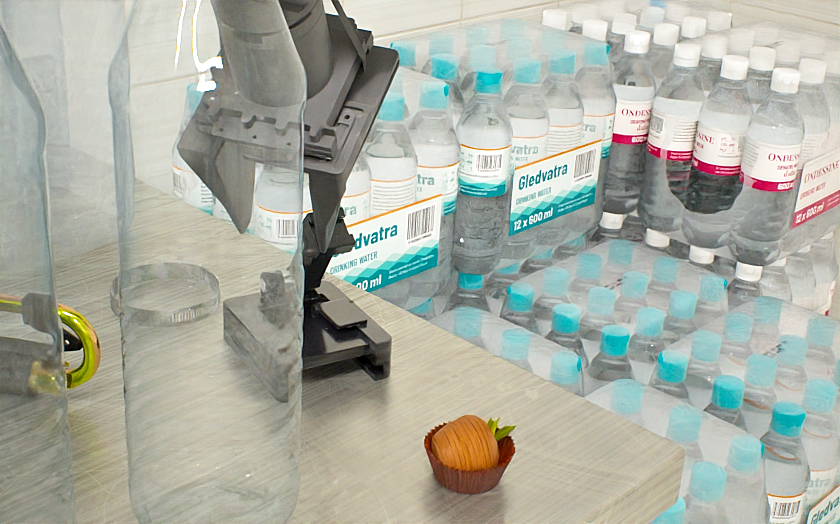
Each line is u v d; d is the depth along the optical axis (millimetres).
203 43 1242
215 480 654
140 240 933
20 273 869
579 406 745
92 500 632
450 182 1259
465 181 1324
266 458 675
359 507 639
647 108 1505
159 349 780
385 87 688
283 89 641
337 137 659
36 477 647
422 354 794
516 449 698
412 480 664
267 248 933
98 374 748
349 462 676
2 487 637
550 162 1378
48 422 696
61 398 720
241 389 741
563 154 1392
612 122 1453
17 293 840
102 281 865
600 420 732
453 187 1267
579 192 1444
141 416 707
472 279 1386
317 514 632
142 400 723
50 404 713
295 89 643
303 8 604
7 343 709
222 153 683
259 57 620
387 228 1204
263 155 655
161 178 1260
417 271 1263
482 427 654
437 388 755
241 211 721
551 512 645
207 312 822
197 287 865
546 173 1380
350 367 773
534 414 734
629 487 671
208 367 763
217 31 1251
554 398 752
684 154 1471
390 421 718
